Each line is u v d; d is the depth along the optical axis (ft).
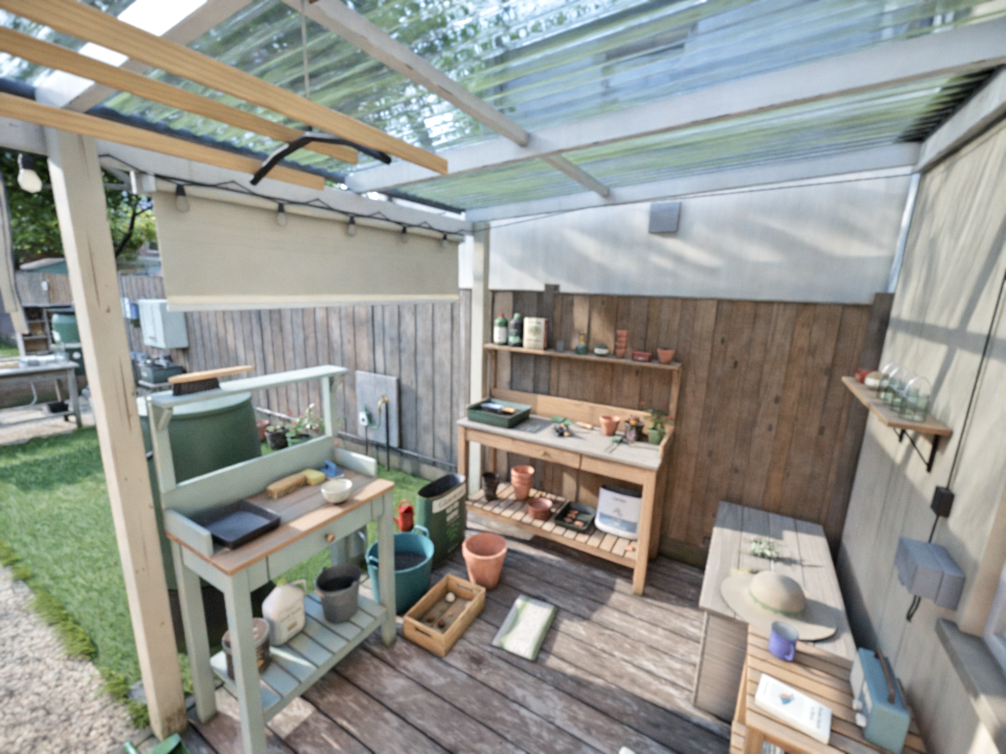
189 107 2.131
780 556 6.949
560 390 10.466
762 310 8.048
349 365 14.238
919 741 3.956
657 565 9.486
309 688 6.393
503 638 7.262
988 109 4.410
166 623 5.372
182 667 6.687
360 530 8.991
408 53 3.709
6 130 3.951
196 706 5.842
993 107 4.310
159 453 4.991
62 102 3.967
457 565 9.288
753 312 8.111
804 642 5.257
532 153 5.646
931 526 4.609
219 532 5.229
